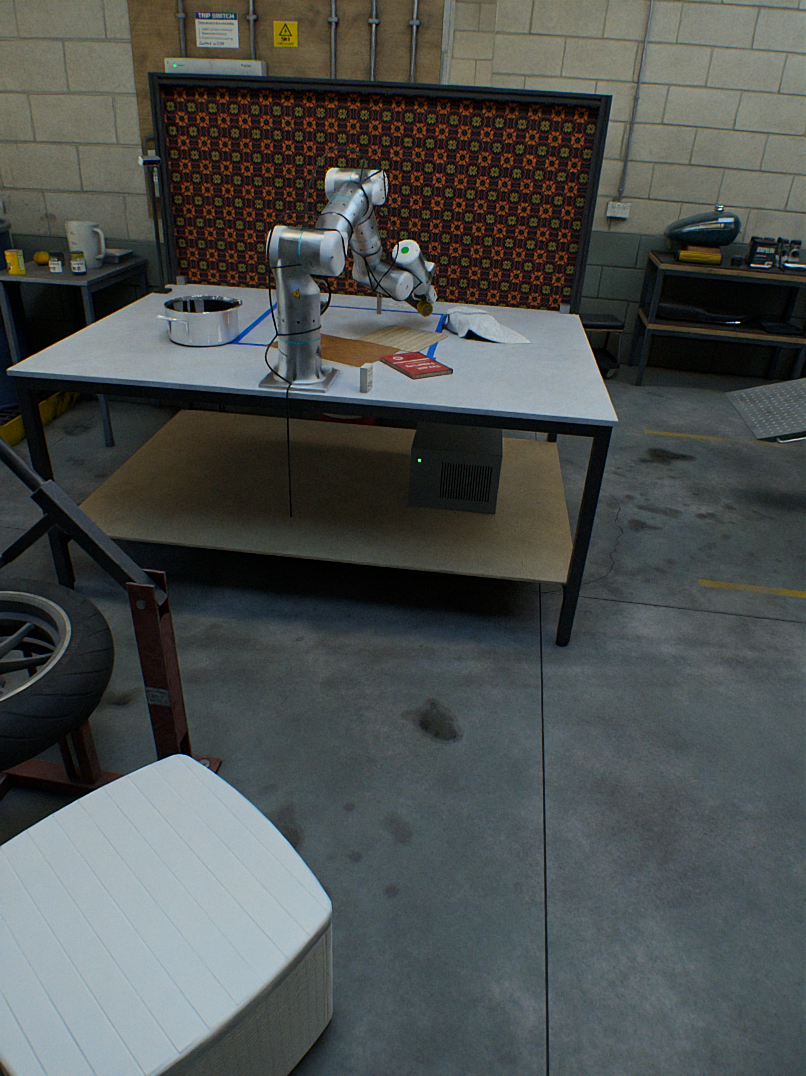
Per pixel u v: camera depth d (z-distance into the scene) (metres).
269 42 3.223
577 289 3.103
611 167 4.781
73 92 3.455
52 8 3.281
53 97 3.475
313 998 1.284
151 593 1.481
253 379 2.214
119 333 2.576
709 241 4.616
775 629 2.637
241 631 2.479
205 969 1.130
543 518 2.785
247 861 1.300
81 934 1.165
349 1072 1.349
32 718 1.530
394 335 2.697
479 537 2.638
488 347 2.637
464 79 6.818
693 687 2.344
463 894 1.683
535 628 2.575
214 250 3.219
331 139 2.945
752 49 4.345
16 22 3.331
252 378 2.221
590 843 1.819
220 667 2.317
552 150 2.876
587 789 1.967
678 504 3.464
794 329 4.790
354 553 2.503
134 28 3.263
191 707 2.158
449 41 3.142
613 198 4.875
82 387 2.209
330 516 2.716
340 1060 1.366
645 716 2.220
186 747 1.775
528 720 2.183
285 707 2.180
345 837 1.801
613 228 4.964
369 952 1.553
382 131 2.910
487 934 1.601
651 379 5.121
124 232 3.758
